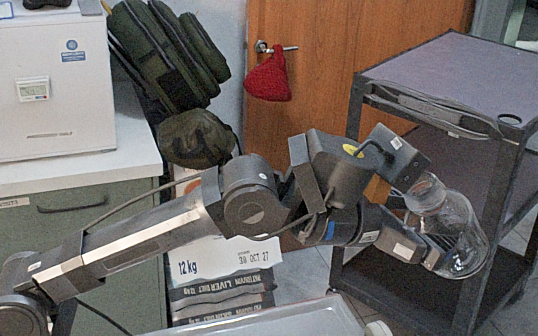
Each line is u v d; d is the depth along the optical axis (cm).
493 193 186.3
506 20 456.0
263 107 246.0
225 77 209.5
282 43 235.1
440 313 232.8
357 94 207.0
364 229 67.2
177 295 221.3
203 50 203.3
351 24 242.1
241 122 262.2
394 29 250.5
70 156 186.8
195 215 62.8
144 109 245.4
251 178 61.7
